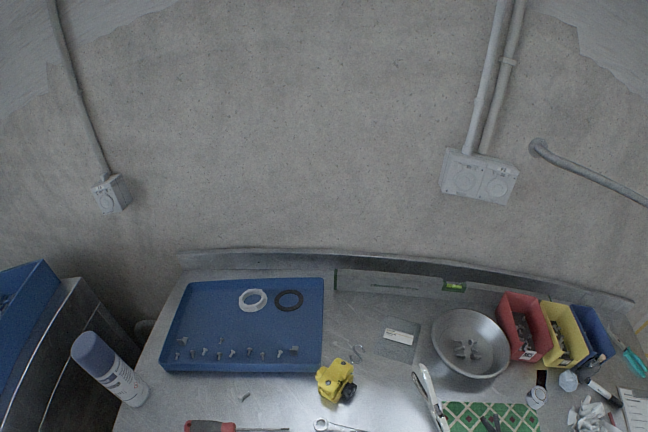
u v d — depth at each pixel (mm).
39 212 548
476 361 620
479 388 590
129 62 292
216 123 447
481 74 336
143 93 359
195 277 747
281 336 641
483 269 707
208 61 331
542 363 629
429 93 389
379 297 715
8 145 334
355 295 715
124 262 768
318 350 624
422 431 539
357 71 366
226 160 524
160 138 456
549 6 183
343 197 608
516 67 306
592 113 328
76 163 456
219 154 510
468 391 585
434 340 595
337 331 656
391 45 318
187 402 554
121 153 467
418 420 551
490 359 624
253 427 534
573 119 356
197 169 536
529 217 584
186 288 677
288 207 635
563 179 477
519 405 567
